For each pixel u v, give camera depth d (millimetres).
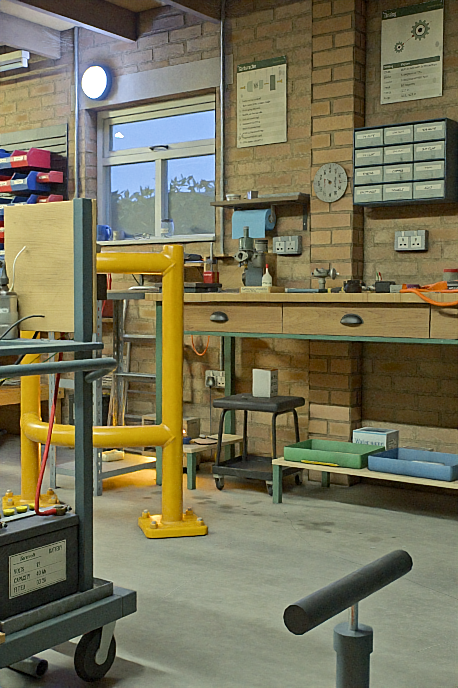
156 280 4933
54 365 1762
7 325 2093
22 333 3657
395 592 2662
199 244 4743
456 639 2297
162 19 4828
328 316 3598
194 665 2130
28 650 1792
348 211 4093
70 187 5296
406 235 3999
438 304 3241
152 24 4874
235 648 2233
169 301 3291
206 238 4688
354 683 877
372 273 4152
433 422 4003
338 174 4099
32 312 2110
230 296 3835
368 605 2549
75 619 1896
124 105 5106
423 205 3988
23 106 5509
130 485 4159
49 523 1924
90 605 1955
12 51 5547
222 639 2292
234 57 4560
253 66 4486
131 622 2409
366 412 4200
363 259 4183
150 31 4883
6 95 5597
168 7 4802
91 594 1968
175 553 3059
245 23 4512
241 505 3767
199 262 4138
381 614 2477
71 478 4314
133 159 5124
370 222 4147
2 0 4744
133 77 4968
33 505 2030
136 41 4945
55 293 2061
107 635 2043
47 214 2066
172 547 3132
